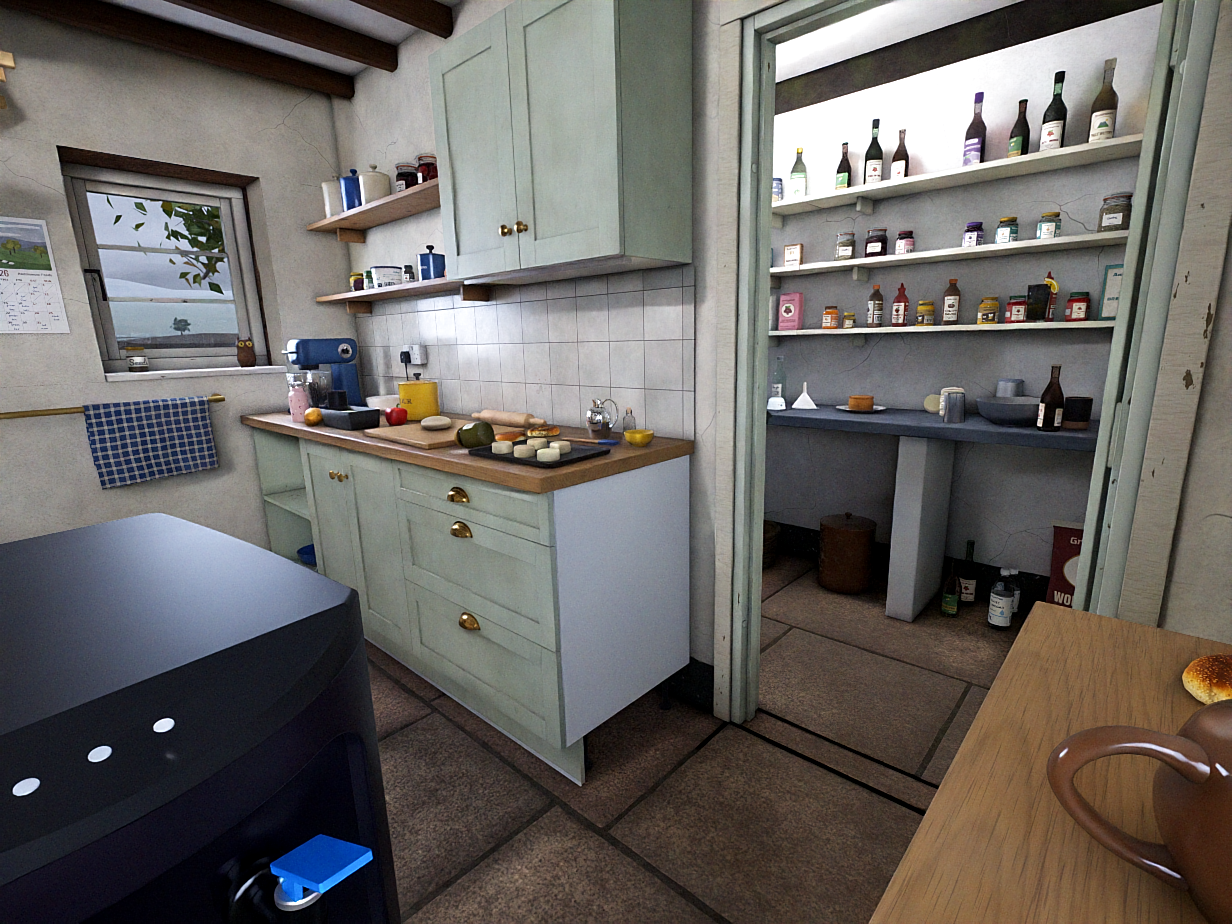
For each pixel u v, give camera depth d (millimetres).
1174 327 1062
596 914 1300
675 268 1759
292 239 2921
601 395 2057
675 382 1834
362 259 3043
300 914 347
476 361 2515
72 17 2095
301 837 417
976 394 2634
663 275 1793
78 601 402
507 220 1765
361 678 402
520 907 1320
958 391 2519
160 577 441
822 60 2749
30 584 434
